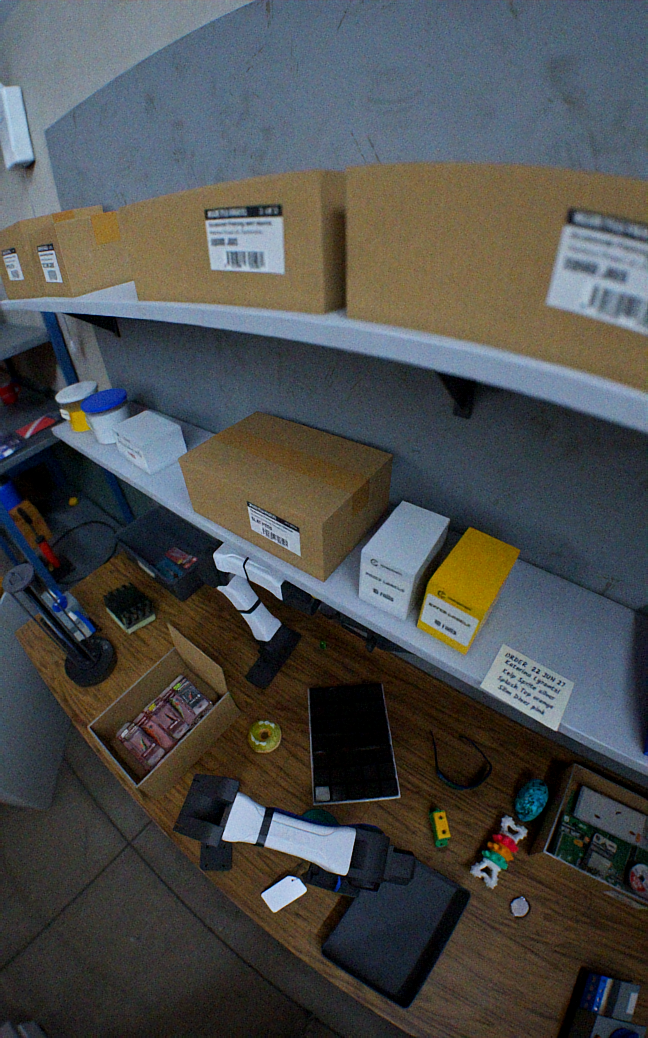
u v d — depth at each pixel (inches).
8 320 60.59
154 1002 35.36
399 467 26.00
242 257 13.43
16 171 33.42
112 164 24.61
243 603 36.89
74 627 43.23
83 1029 30.73
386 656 40.82
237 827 17.64
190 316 16.13
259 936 43.54
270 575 31.00
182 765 33.06
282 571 24.18
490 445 21.02
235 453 25.54
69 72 21.08
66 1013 32.02
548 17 8.05
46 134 26.42
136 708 37.84
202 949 41.77
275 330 13.83
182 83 17.45
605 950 20.08
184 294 16.32
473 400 20.16
